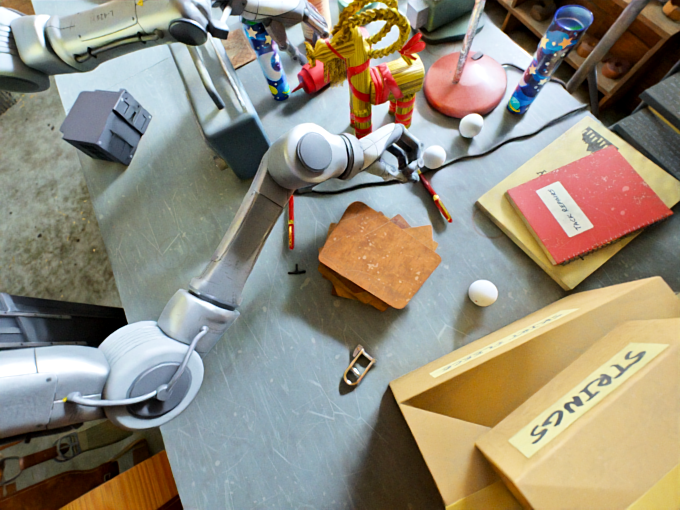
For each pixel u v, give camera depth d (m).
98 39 0.435
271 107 0.677
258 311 0.545
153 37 0.416
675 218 0.508
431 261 0.489
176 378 0.328
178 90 0.725
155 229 0.620
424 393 0.334
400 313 0.515
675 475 0.219
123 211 0.642
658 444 0.226
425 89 0.625
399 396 0.359
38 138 2.033
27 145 2.027
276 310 0.542
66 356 0.293
